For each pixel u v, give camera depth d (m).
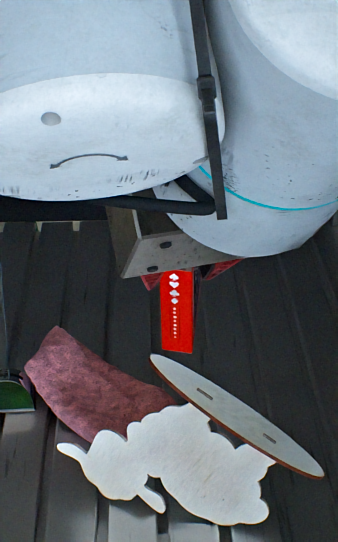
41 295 1.210
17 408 0.995
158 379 1.070
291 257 1.295
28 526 0.844
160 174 0.425
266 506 0.823
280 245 0.527
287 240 0.521
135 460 0.847
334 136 0.398
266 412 1.014
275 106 0.392
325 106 0.378
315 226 0.516
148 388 0.983
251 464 0.813
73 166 0.405
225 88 0.409
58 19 0.368
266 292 1.212
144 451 0.841
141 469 0.848
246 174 0.450
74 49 0.365
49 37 0.366
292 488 0.886
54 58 0.364
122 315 1.166
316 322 1.147
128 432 0.839
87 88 0.362
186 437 0.823
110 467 0.857
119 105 0.366
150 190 0.575
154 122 0.378
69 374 1.016
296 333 1.152
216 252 0.624
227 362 1.074
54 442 0.972
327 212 0.496
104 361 1.044
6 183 0.415
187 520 0.850
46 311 1.175
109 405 0.973
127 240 0.596
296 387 1.030
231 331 1.131
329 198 0.468
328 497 0.874
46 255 1.306
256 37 0.369
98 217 1.399
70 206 1.392
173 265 0.632
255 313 1.167
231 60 0.393
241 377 1.048
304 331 1.130
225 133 0.432
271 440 0.801
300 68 0.365
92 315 1.166
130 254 0.595
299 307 1.178
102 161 0.403
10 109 0.366
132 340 1.116
